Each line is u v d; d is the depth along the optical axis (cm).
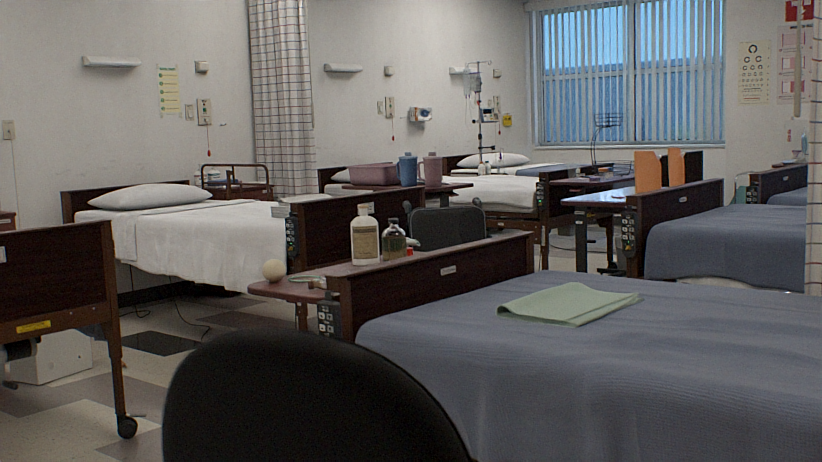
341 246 421.0
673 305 227.3
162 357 453.9
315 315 538.1
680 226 340.6
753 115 758.7
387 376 80.0
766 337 191.7
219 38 634.0
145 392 394.8
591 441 176.4
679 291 244.1
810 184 247.9
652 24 844.8
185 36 612.0
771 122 749.6
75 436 341.6
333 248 417.0
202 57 623.7
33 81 531.6
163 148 603.4
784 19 732.3
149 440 333.8
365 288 230.5
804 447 149.9
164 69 600.4
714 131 818.3
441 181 479.1
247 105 656.8
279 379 85.5
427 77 815.8
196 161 624.7
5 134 519.8
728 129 774.4
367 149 759.2
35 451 327.3
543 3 911.9
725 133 776.6
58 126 545.1
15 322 301.4
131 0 578.7
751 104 758.6
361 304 229.7
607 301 227.7
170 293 613.7
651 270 344.2
